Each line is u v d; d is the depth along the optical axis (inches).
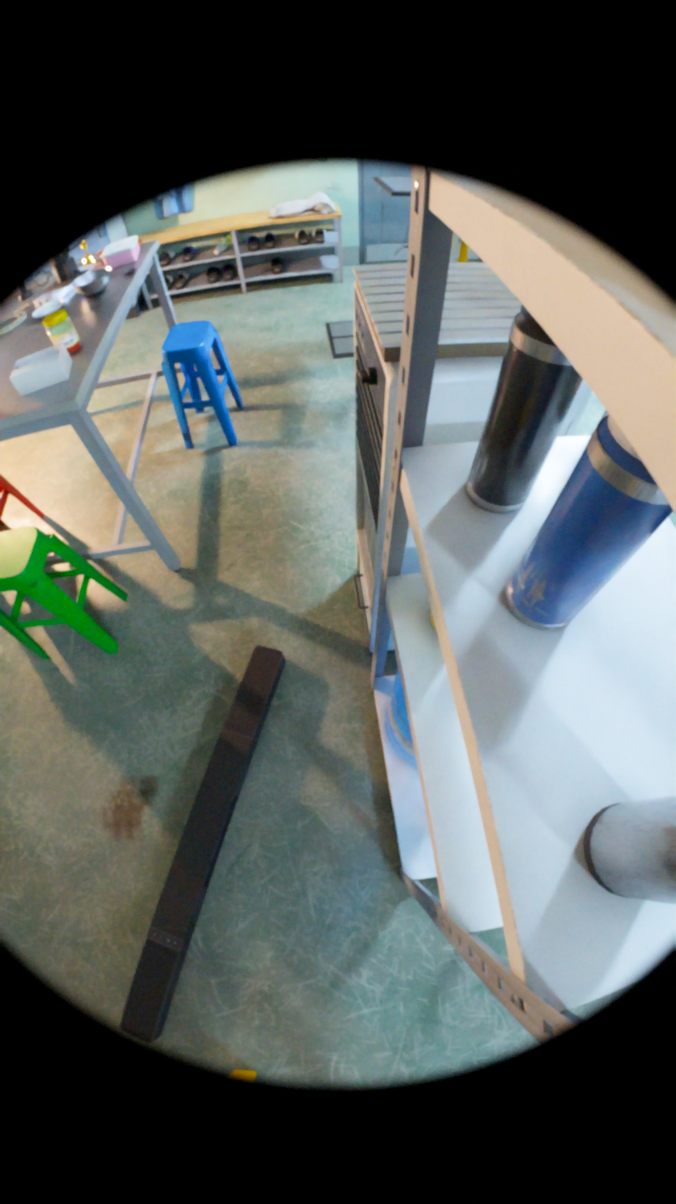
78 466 71.58
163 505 65.58
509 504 16.10
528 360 11.11
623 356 4.43
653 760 11.99
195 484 67.40
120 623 55.80
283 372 81.44
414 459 18.33
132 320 98.50
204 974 36.89
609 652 13.74
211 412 76.32
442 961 36.84
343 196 89.65
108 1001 35.13
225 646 53.54
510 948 10.60
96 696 51.02
